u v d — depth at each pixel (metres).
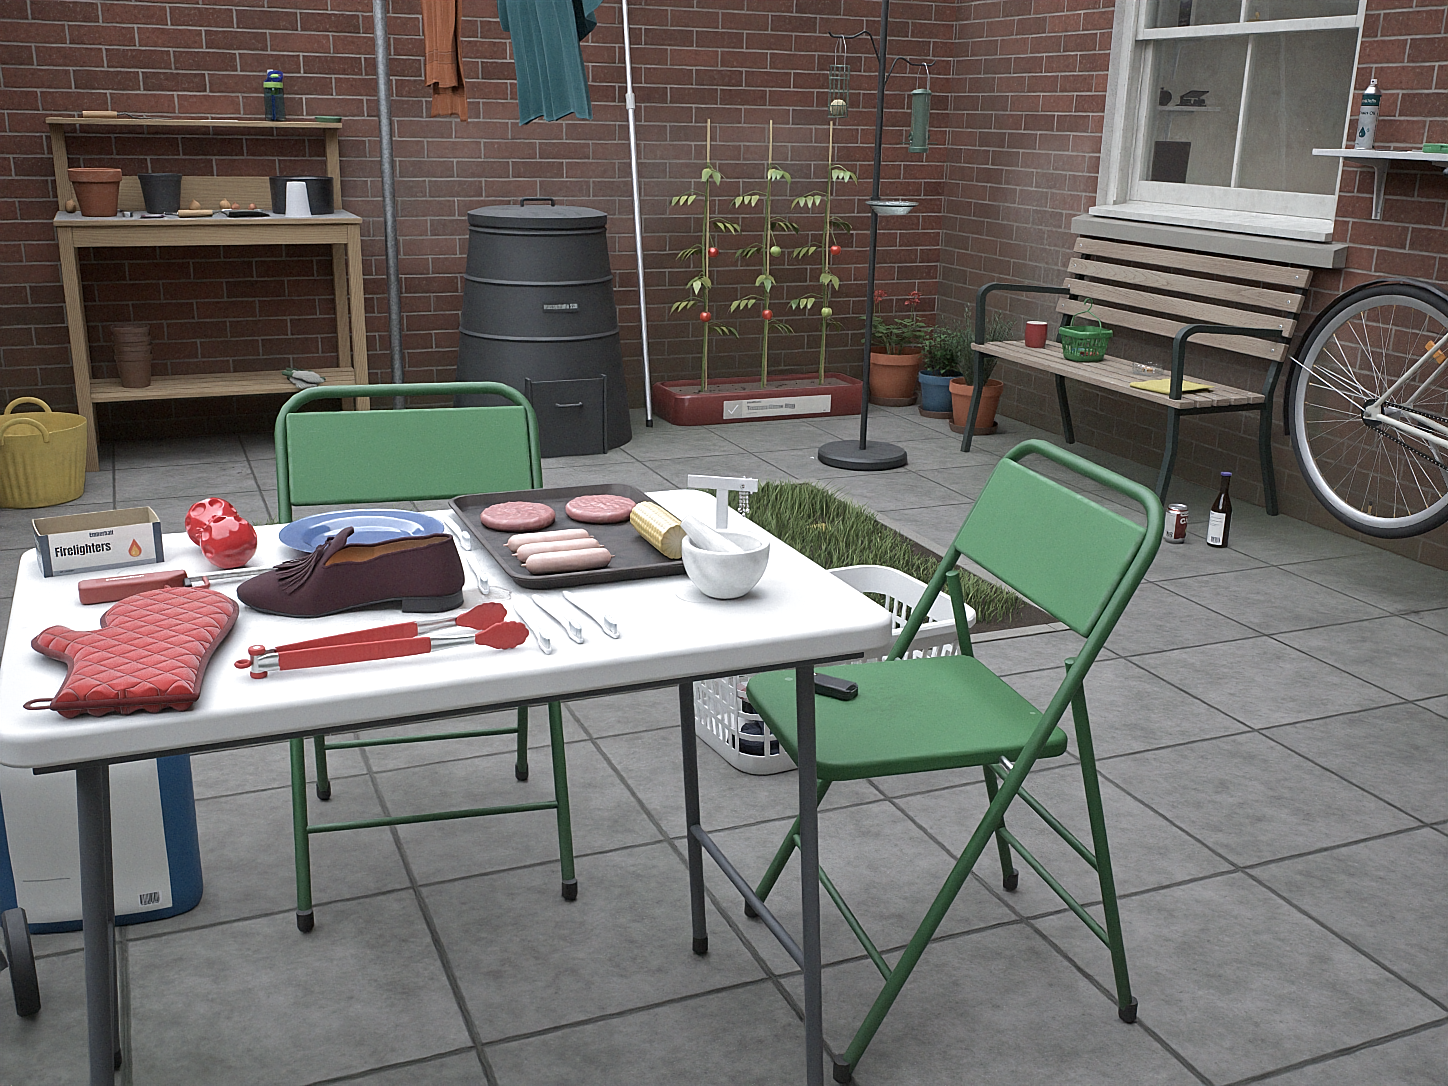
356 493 2.335
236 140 5.216
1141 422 5.318
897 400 6.280
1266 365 4.703
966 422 5.461
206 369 5.403
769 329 6.282
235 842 2.468
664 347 6.111
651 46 5.717
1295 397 4.093
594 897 2.320
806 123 6.072
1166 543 4.344
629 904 2.302
